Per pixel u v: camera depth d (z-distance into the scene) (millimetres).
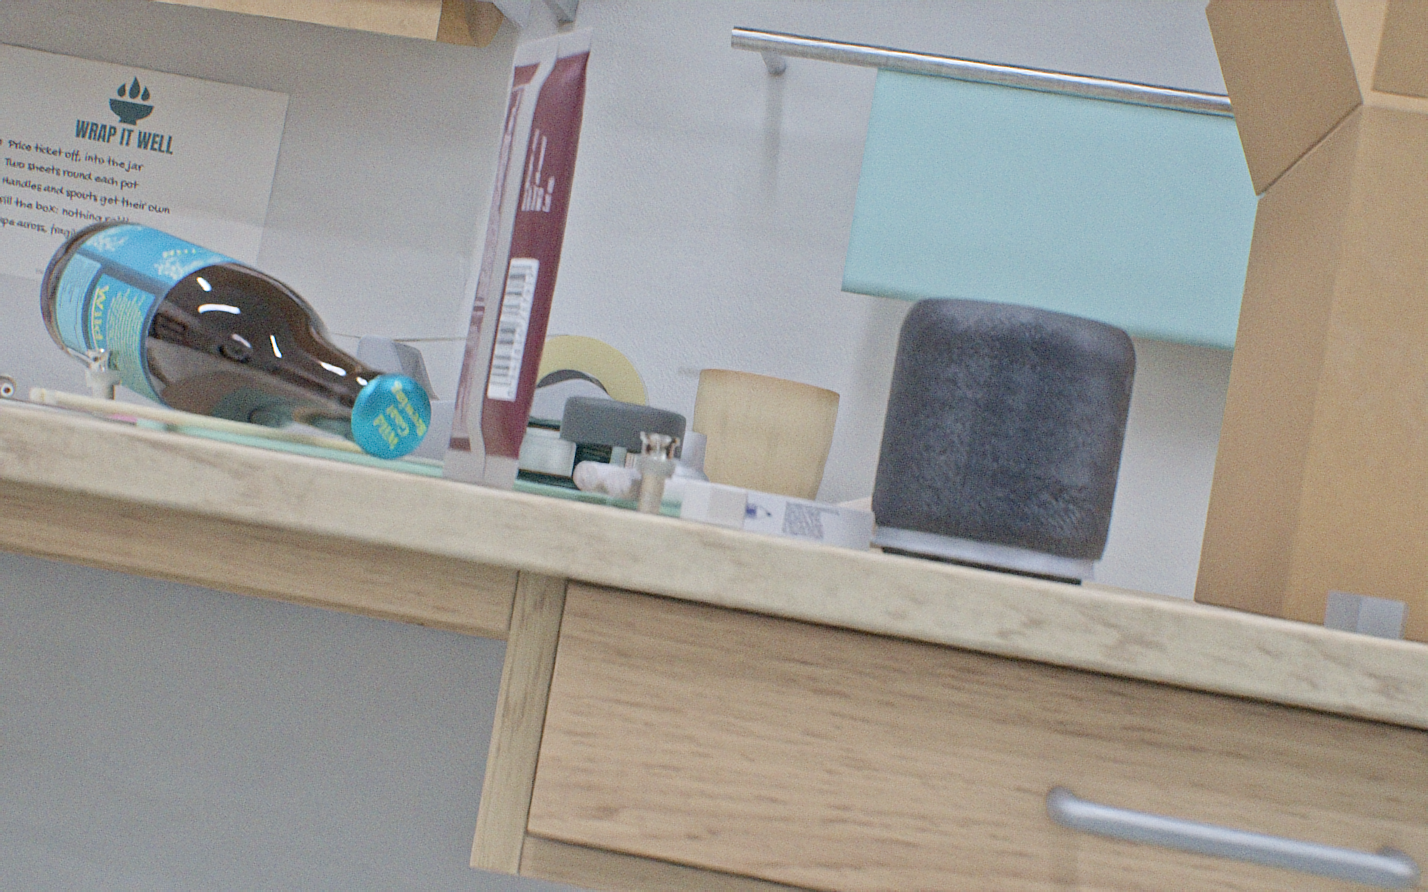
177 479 761
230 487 759
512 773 788
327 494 755
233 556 804
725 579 736
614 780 768
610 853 782
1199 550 1355
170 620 1433
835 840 758
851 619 731
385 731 1412
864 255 1318
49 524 813
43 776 1439
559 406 1284
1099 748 748
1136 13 1375
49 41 1463
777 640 763
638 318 1405
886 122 1319
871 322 1387
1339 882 737
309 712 1419
